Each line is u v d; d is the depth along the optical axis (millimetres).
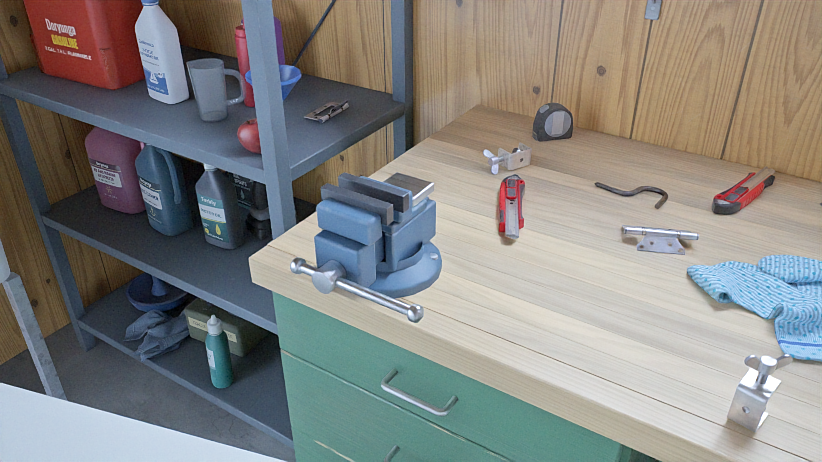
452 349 832
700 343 825
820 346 812
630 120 1312
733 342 826
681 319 863
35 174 1827
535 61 1364
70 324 2253
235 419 1903
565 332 843
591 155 1265
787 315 827
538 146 1299
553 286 923
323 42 1643
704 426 715
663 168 1219
